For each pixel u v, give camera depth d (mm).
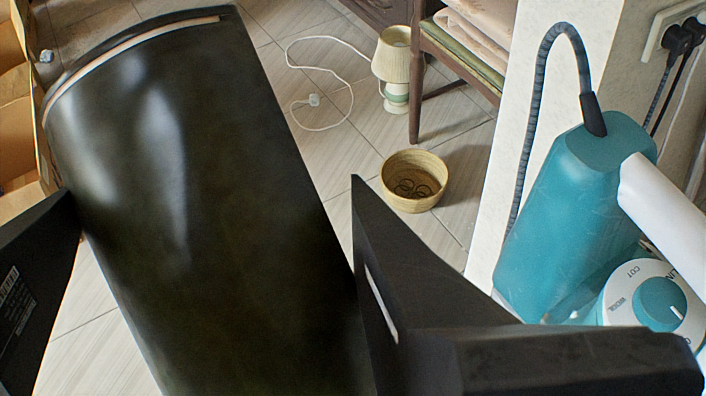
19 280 101
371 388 115
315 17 2214
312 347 110
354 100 1886
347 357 113
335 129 1805
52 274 113
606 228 308
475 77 1278
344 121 1826
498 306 78
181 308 108
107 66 101
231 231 106
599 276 351
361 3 2056
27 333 104
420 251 93
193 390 113
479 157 1702
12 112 1586
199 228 106
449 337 57
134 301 114
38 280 108
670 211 267
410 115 1648
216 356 109
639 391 50
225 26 112
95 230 115
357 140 1770
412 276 86
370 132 1789
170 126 104
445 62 1360
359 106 1867
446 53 1337
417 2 1335
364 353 116
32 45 2178
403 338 76
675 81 679
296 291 110
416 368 70
